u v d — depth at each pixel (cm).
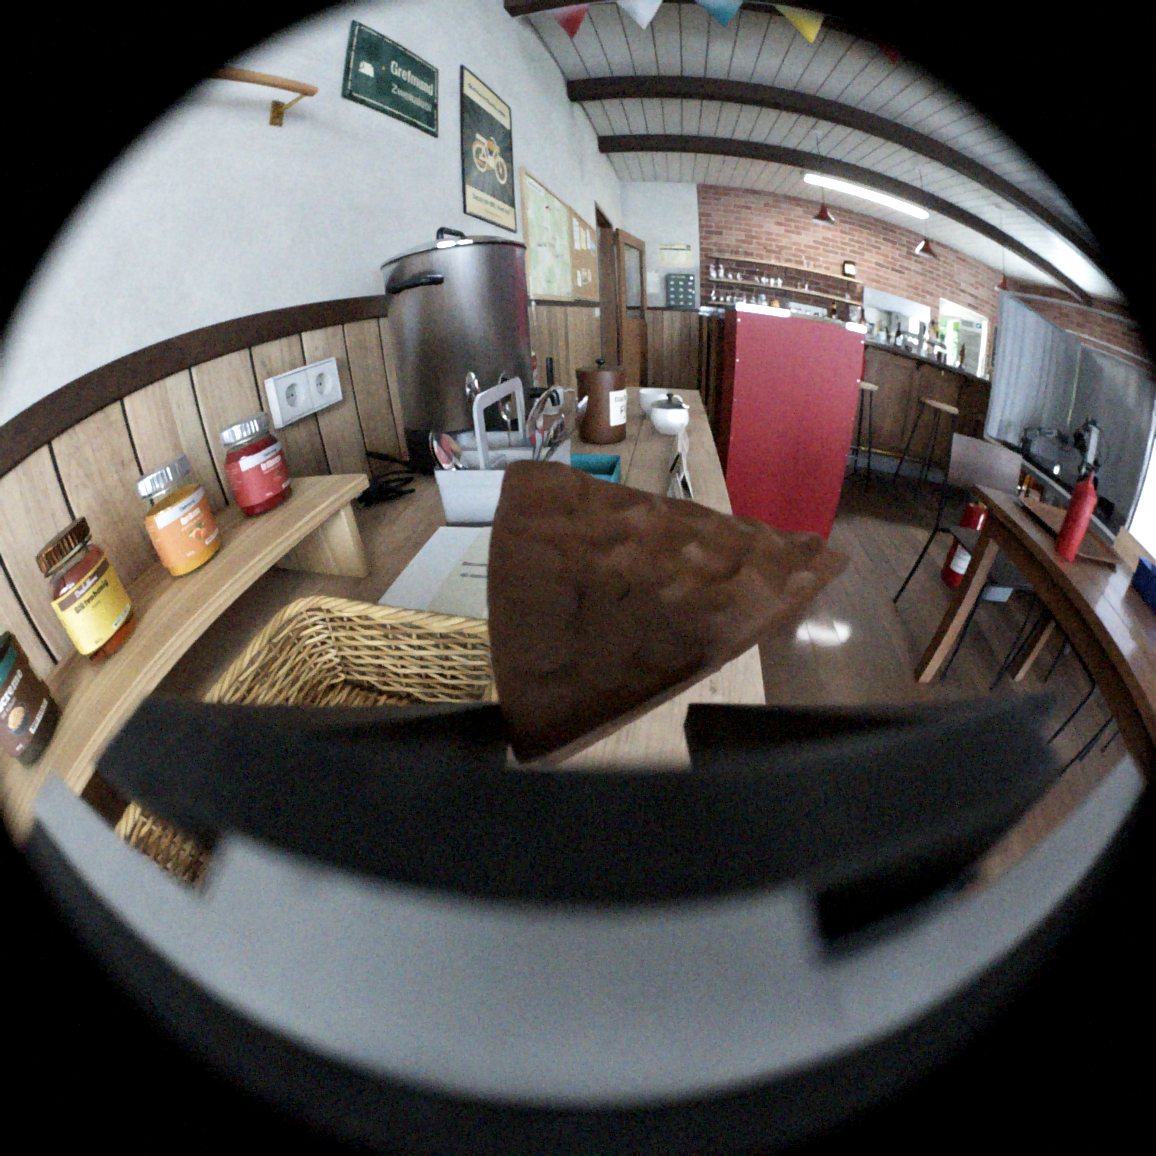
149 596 26.4
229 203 26.4
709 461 74.8
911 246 285.8
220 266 31.1
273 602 45.1
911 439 247.5
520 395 52.6
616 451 80.2
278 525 35.4
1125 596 36.1
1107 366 74.3
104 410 22.2
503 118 84.8
